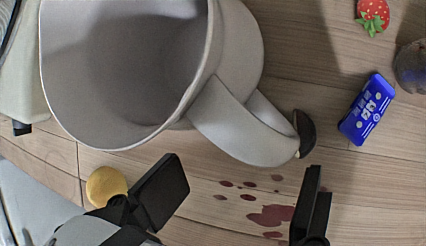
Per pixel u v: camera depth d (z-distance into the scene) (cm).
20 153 31.7
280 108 18.2
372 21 13.2
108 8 11.9
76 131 9.3
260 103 14.2
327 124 17.2
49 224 85.3
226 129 7.8
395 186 15.6
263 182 19.4
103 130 10.1
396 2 13.3
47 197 85.0
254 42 12.2
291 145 8.8
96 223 8.3
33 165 30.5
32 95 20.7
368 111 15.4
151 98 18.2
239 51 10.7
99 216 11.6
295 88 17.6
